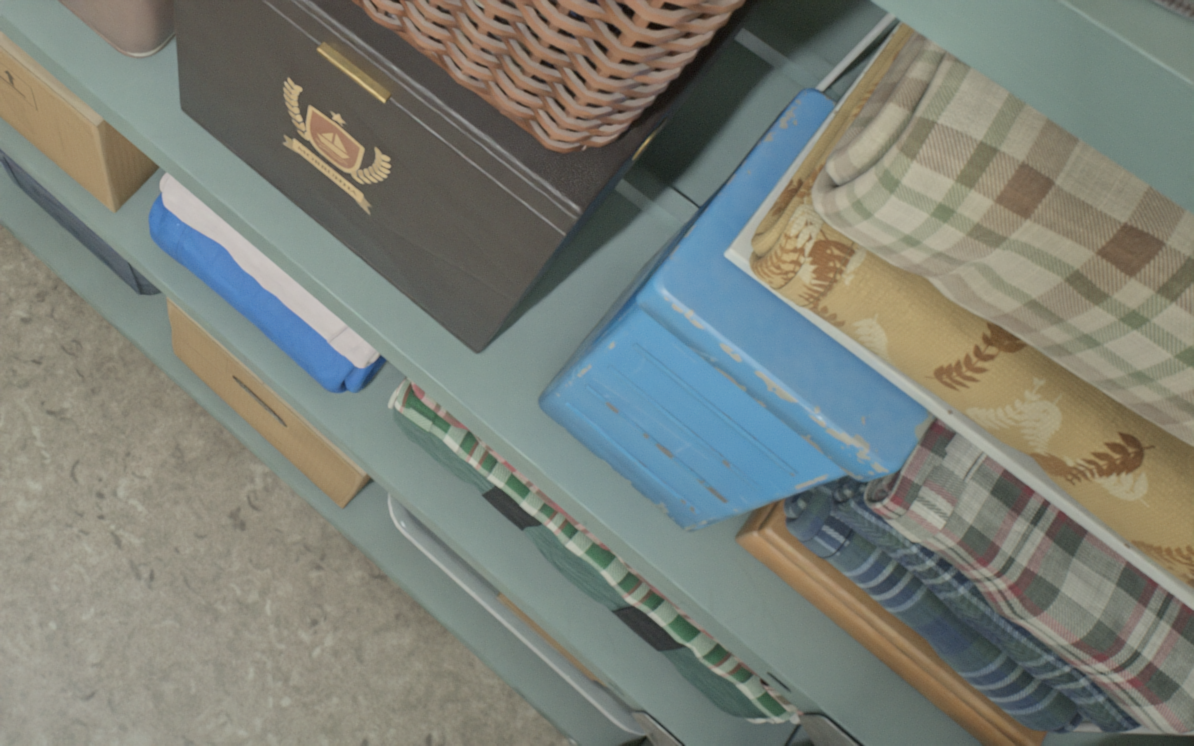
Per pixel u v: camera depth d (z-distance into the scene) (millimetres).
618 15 492
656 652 1117
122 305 1643
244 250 1112
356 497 1547
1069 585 620
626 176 911
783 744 1089
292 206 907
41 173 1298
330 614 1542
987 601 647
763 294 606
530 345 868
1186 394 461
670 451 741
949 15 327
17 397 1646
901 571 715
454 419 972
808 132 642
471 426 870
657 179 910
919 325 538
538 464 834
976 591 668
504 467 1010
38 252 1672
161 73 950
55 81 1103
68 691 1501
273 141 844
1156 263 445
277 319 1157
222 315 1239
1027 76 323
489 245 717
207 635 1530
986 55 328
